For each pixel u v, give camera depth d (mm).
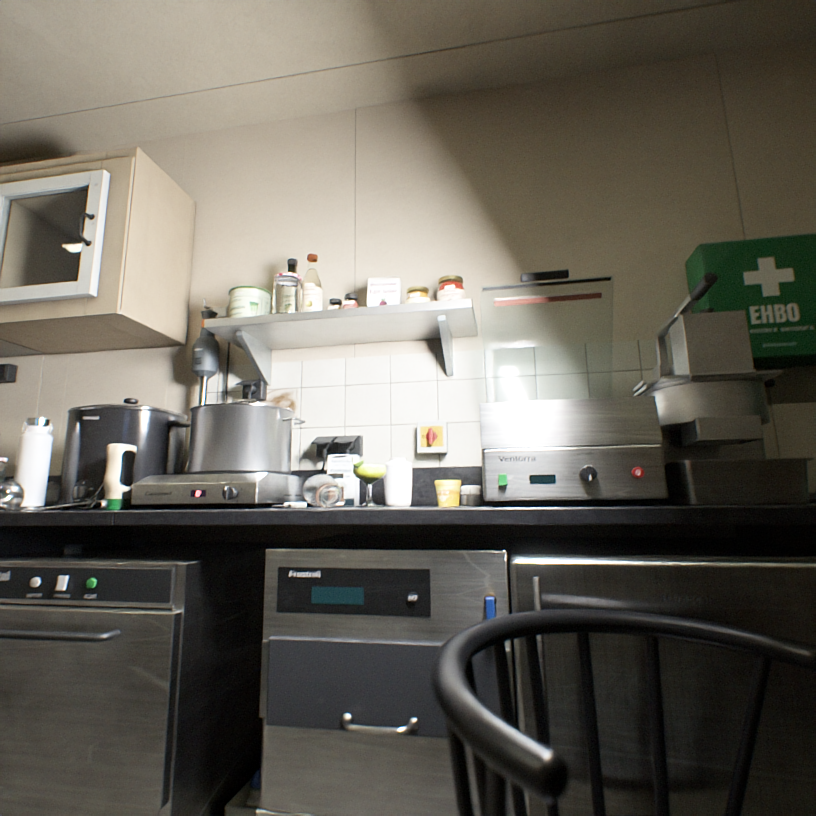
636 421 1046
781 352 1427
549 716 943
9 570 1206
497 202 1820
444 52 1761
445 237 1832
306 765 1043
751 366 1163
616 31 1688
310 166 1995
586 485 1033
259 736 1402
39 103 1966
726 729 889
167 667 1063
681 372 1238
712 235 1659
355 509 1100
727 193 1676
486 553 1056
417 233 1855
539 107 1861
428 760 1003
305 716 1048
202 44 1721
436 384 1731
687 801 880
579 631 887
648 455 1023
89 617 1117
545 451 1061
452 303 1486
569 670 952
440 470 1655
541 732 821
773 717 880
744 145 1695
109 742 1056
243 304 1693
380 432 1735
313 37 1699
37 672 1115
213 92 1922
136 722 1053
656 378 1444
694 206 1687
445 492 1435
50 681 1105
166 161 2131
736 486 1083
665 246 1680
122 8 1593
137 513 1191
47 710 1094
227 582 1286
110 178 1701
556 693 948
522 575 998
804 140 1662
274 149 2042
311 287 1692
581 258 1725
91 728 1068
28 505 1406
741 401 1158
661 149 1746
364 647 1052
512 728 488
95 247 1622
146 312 1726
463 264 1799
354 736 1036
